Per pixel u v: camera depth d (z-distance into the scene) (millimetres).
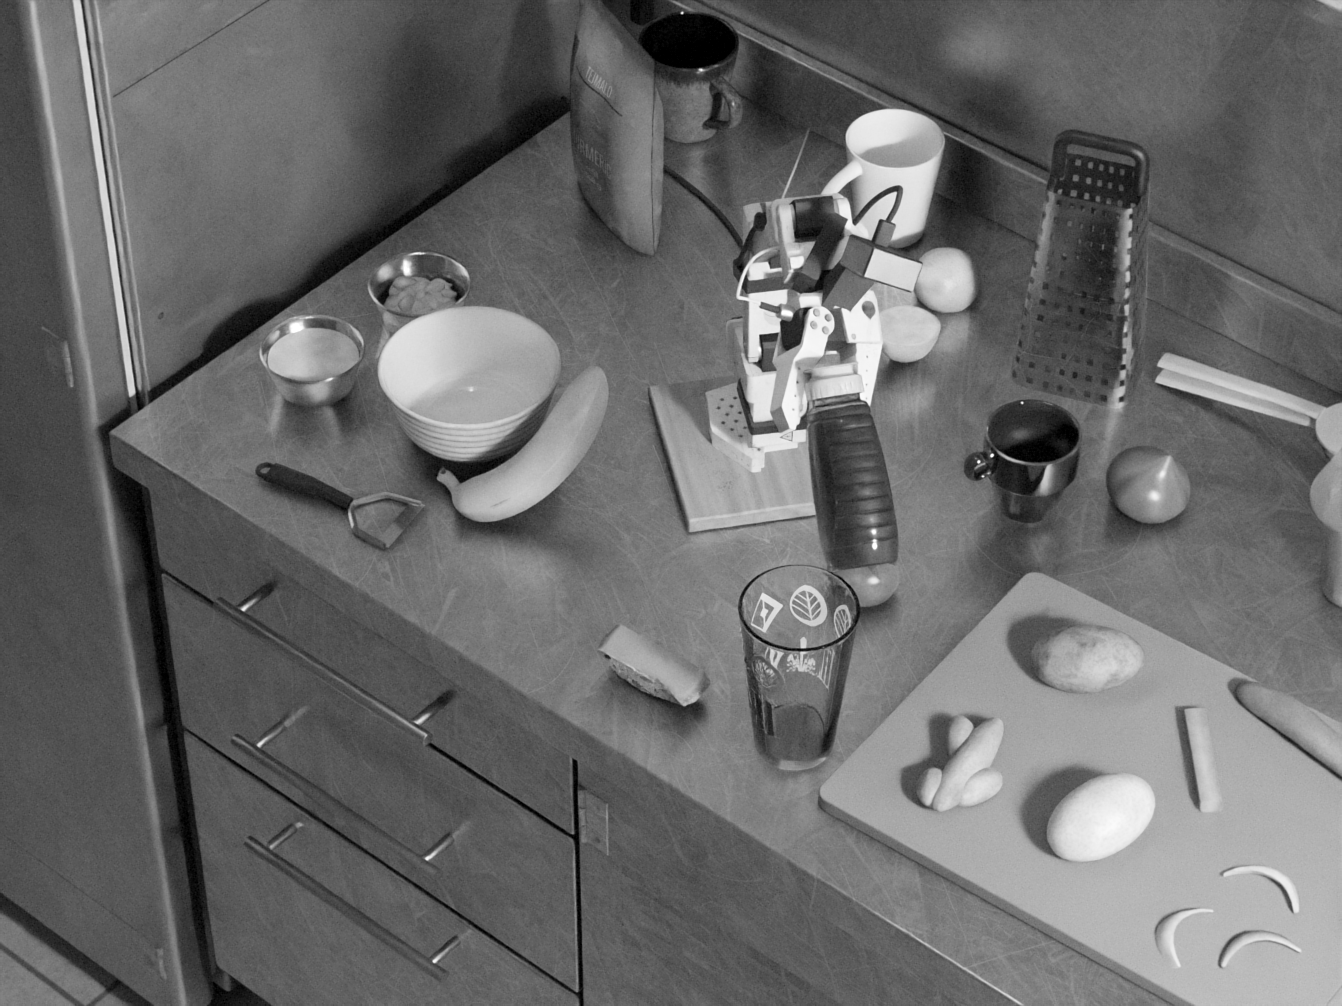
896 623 2669
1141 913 2438
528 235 3021
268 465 2792
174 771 3175
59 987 3484
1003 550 2729
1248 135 2799
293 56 2835
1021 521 2749
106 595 2991
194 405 2857
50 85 2617
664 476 2792
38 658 3152
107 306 2792
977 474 2717
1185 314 2935
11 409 2921
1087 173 2789
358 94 2928
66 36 2607
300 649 2798
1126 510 2735
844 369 2402
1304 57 2715
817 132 3126
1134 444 2820
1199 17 2766
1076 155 2779
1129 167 2769
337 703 2882
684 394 2844
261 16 2779
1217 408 2853
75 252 2729
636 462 2805
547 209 3048
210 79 2764
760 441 2743
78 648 3085
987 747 2524
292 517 2757
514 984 2942
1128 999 2398
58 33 2598
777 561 2720
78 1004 3468
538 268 2988
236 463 2804
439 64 3000
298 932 3171
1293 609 2680
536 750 2705
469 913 2927
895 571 2664
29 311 2806
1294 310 2847
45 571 3045
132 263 2793
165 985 3362
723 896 2636
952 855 2478
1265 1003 2379
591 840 2721
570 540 2737
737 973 2683
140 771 3142
